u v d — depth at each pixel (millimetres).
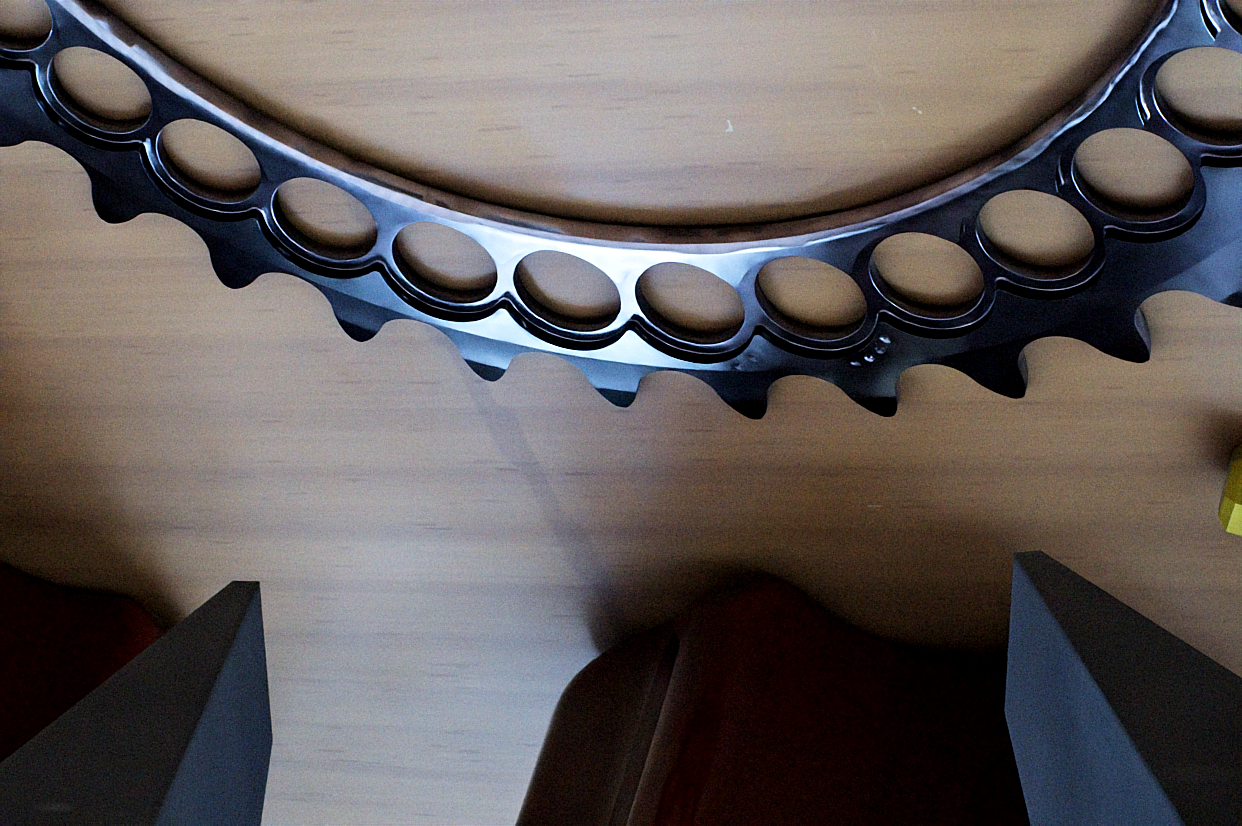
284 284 310
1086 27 257
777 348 292
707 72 273
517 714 353
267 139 291
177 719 164
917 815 309
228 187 302
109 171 301
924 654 321
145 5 287
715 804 303
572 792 321
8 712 347
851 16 264
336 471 330
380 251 300
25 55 294
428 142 290
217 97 291
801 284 289
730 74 273
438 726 359
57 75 297
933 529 309
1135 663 167
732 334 295
